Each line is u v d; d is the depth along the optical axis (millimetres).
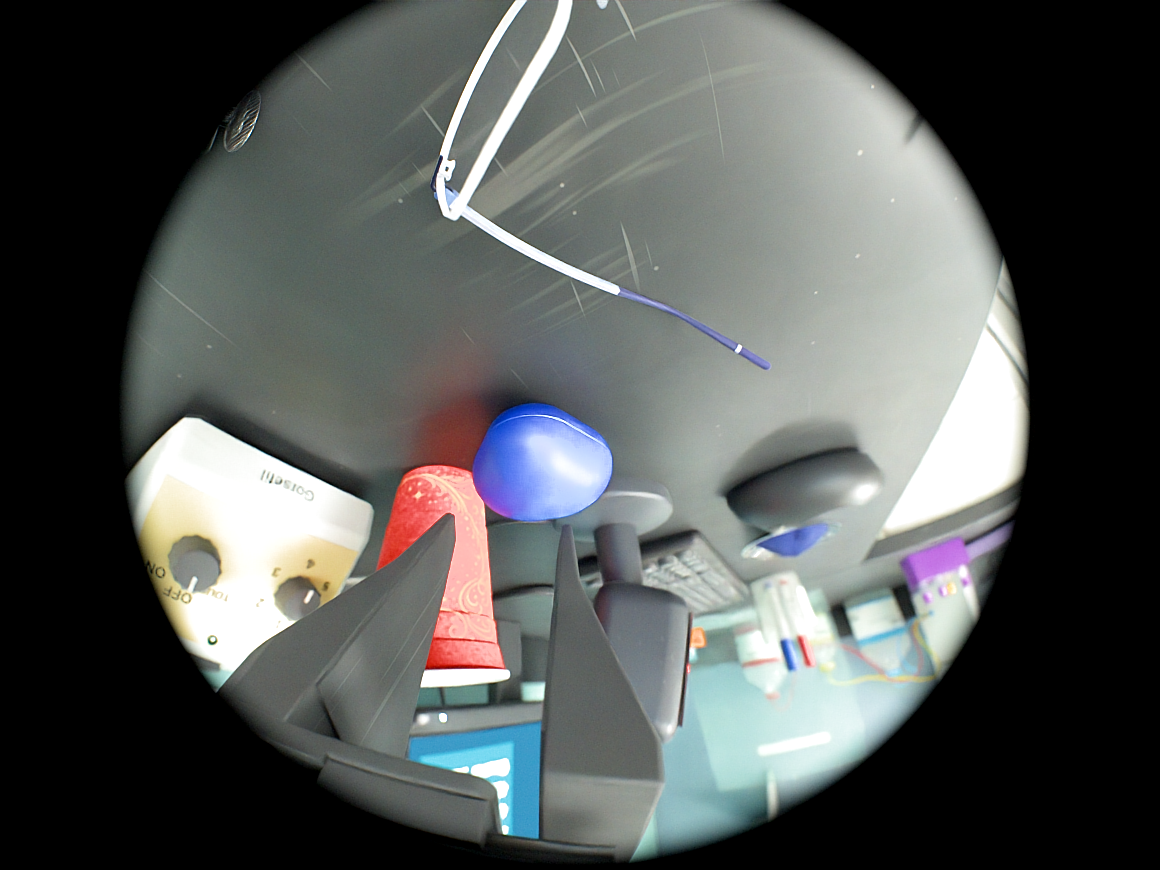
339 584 219
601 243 129
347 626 84
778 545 373
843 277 147
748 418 221
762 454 257
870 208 124
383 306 140
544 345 163
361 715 83
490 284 137
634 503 263
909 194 119
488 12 77
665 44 86
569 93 94
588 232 126
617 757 61
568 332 158
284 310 135
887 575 770
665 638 208
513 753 395
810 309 160
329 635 81
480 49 84
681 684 199
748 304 155
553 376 178
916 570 613
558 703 71
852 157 110
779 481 267
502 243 126
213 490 163
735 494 290
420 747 299
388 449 211
